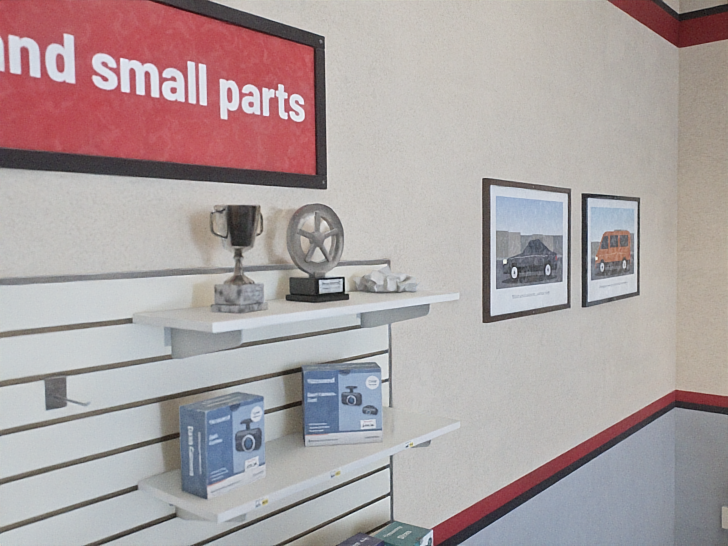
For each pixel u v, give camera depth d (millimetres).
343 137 1648
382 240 1770
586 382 2791
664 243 3505
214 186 1364
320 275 1412
